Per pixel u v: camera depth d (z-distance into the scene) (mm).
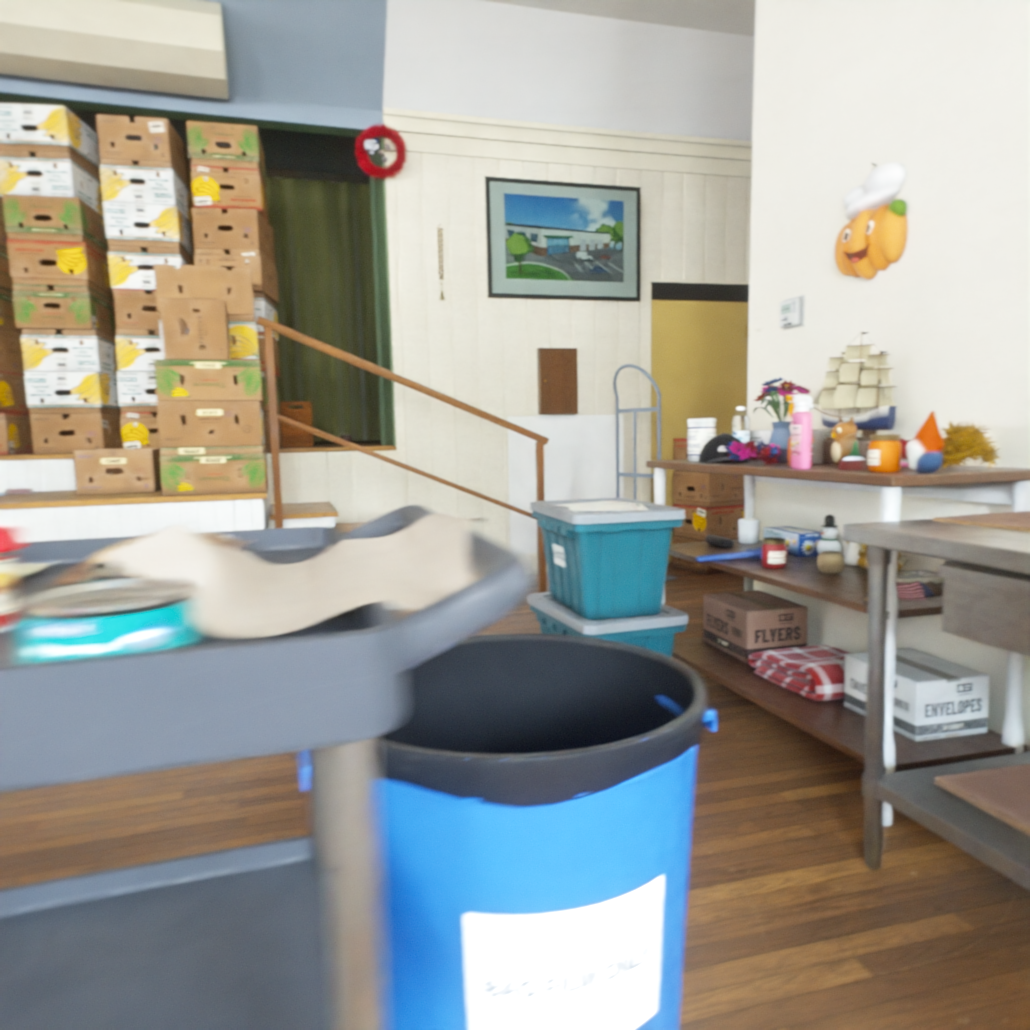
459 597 444
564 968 933
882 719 1845
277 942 747
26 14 4143
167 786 2420
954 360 2422
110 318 5051
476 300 5510
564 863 912
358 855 420
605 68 5328
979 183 2317
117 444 4988
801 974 1542
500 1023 939
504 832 898
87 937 766
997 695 2341
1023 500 2125
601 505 2976
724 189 5949
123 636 403
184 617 432
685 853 1060
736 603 3099
